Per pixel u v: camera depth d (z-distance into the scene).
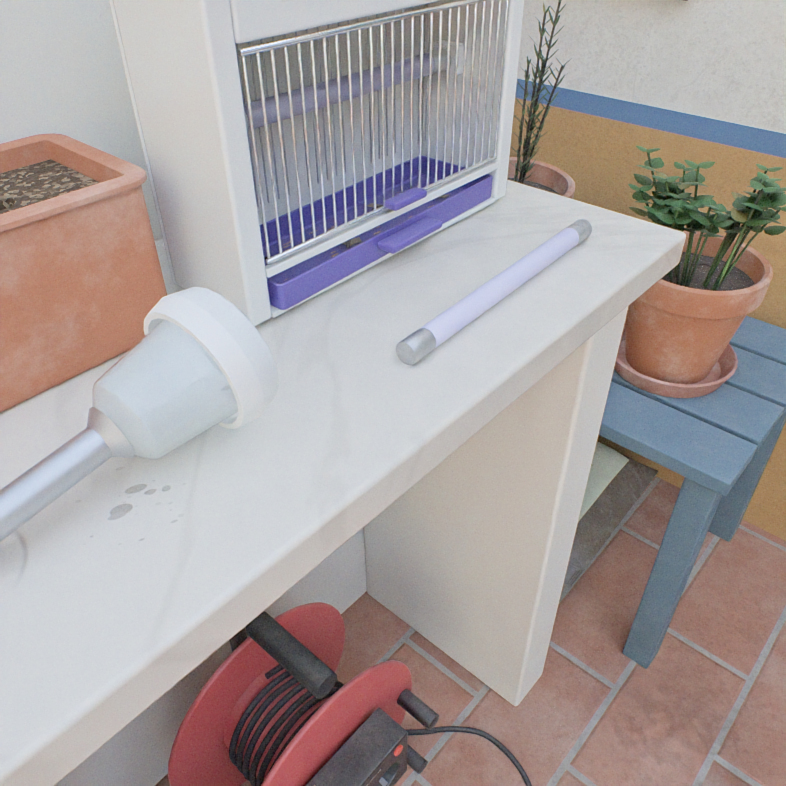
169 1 0.353
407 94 0.598
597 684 1.004
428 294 0.496
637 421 0.847
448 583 0.939
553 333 0.456
